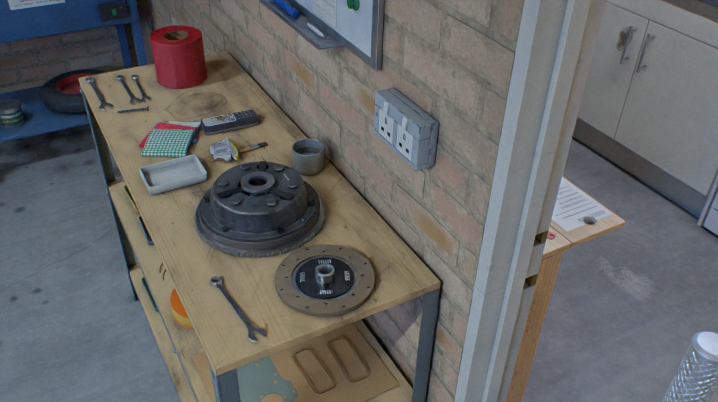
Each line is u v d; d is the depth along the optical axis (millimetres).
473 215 1090
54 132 3278
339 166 1528
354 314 1156
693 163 2702
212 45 2195
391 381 1479
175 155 1543
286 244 1284
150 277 1738
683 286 2481
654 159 2869
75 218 2731
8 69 3157
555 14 845
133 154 1554
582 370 2150
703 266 2575
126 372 2104
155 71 1912
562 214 1566
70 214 2752
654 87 2768
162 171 1494
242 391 1448
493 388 1301
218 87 1840
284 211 1278
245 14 1822
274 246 1274
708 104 2570
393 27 1150
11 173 2984
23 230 2662
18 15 2576
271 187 1312
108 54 3349
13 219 2717
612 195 2947
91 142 3211
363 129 1365
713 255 2629
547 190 1047
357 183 1465
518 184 1001
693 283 2495
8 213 2749
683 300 2421
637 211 2854
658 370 2157
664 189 2946
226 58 1994
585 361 2181
